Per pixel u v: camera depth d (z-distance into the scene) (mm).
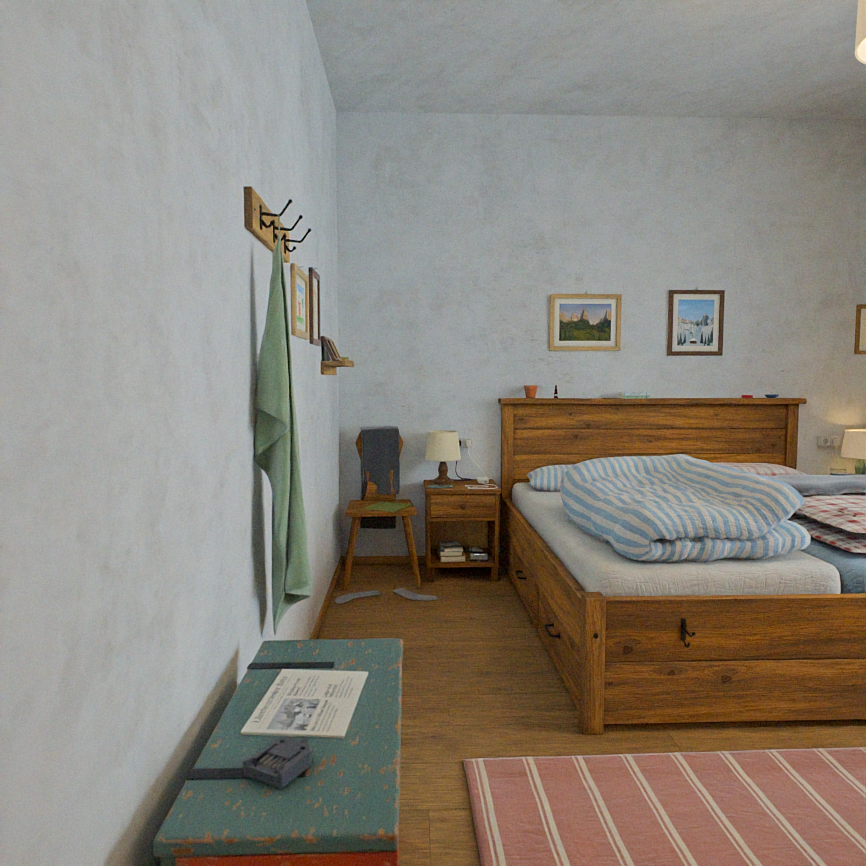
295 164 2684
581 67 3603
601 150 4282
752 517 2421
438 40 3314
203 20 1480
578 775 2072
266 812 1073
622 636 2308
